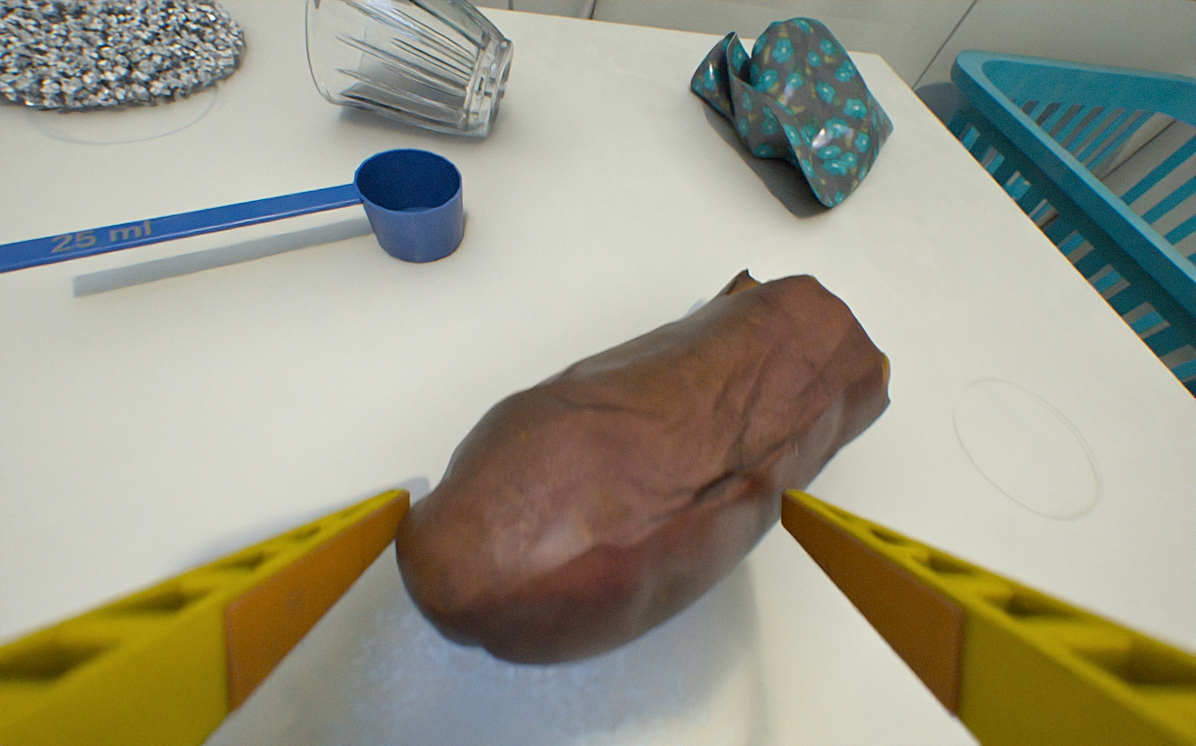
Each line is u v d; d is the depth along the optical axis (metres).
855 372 0.120
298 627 0.067
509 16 0.302
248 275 0.165
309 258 0.173
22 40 0.193
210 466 0.130
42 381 0.134
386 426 0.144
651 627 0.099
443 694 0.112
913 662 0.062
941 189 0.277
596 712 0.115
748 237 0.223
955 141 0.314
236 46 0.227
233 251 0.169
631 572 0.083
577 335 0.175
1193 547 0.171
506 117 0.242
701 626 0.129
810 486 0.158
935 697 0.058
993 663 0.050
